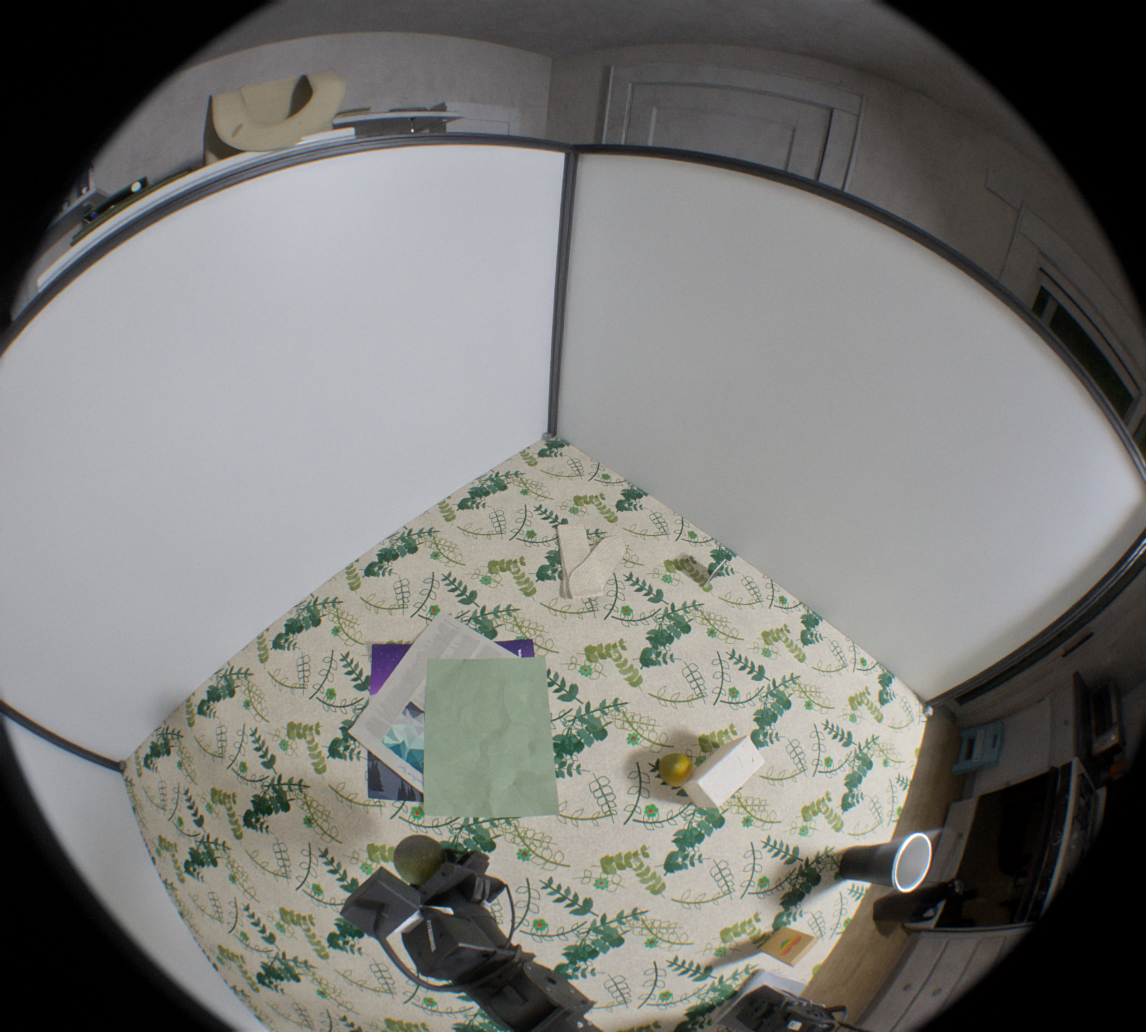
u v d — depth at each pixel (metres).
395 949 0.260
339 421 0.523
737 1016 0.169
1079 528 0.184
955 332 0.273
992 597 0.372
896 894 0.628
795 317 0.450
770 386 0.552
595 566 0.760
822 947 0.249
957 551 0.412
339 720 0.506
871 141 0.445
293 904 0.258
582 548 0.789
